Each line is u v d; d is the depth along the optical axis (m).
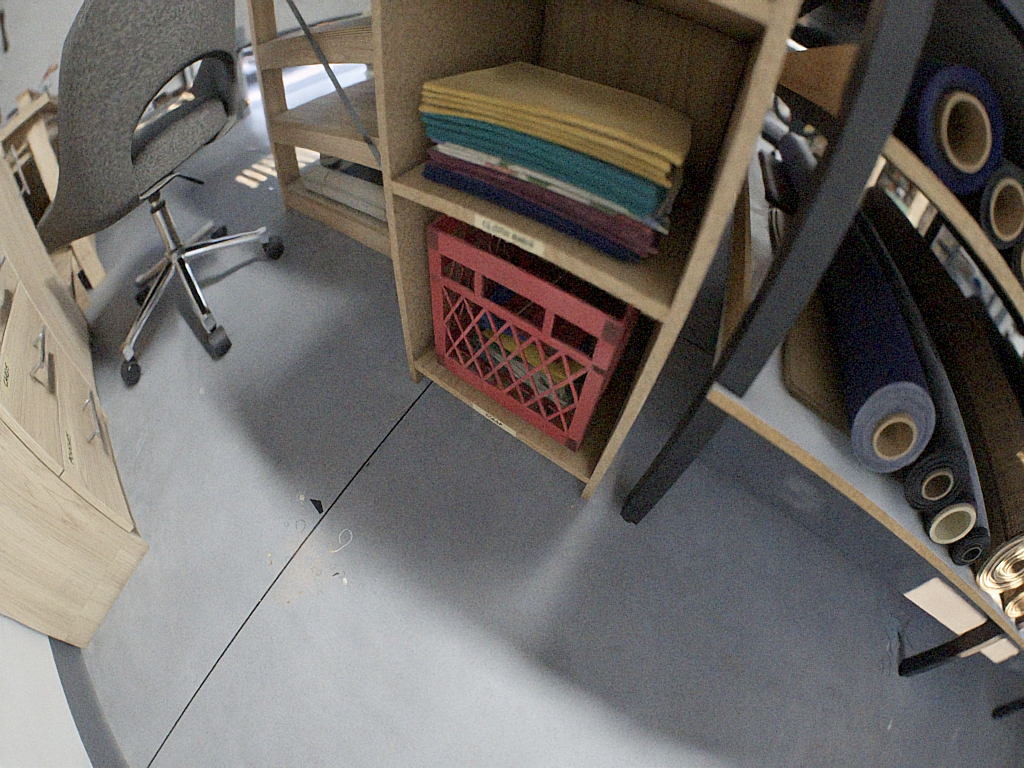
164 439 0.631
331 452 0.686
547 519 0.657
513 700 0.473
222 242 0.862
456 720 0.447
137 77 0.304
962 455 0.188
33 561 0.201
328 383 0.779
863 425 0.275
